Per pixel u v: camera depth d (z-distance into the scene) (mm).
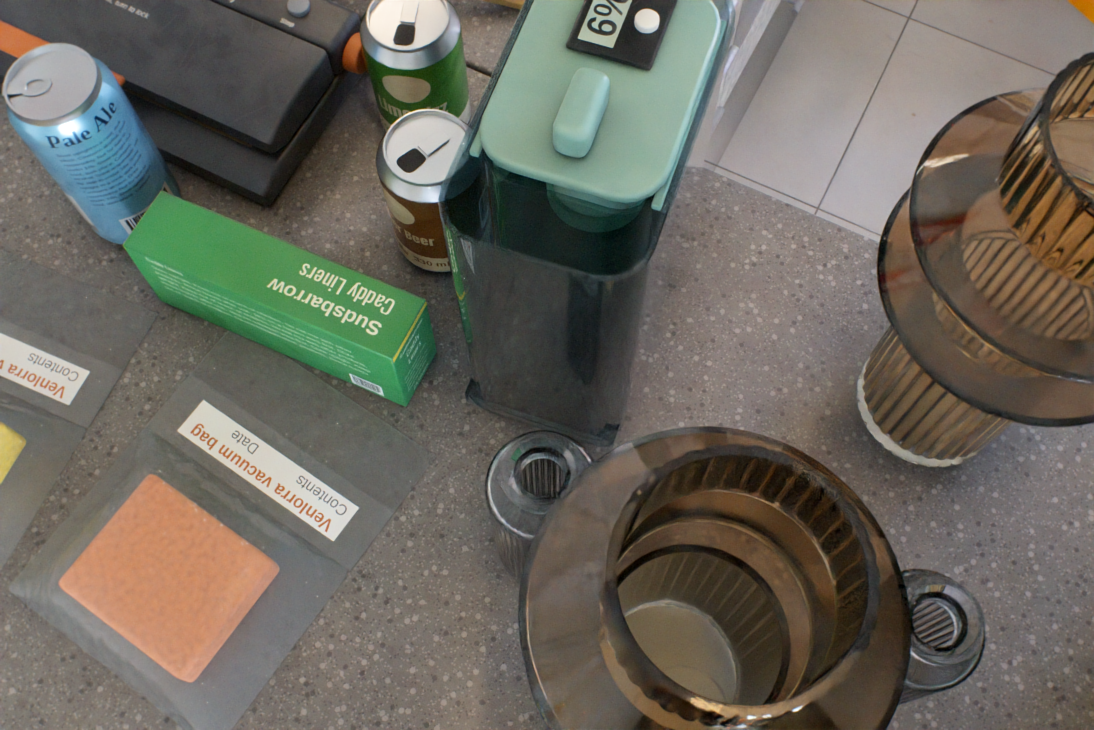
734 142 1868
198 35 751
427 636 658
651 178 502
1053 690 645
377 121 800
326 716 640
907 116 1889
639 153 507
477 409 714
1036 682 647
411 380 699
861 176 1842
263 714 641
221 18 757
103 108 639
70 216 770
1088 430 707
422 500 690
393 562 675
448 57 701
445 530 683
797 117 1888
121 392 719
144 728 638
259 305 661
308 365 726
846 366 725
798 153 1860
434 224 679
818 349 730
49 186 779
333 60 761
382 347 647
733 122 1884
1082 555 676
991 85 1914
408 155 657
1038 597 666
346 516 685
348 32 760
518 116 515
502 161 507
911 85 1914
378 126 798
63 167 658
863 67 1929
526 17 541
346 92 795
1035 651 654
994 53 1941
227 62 742
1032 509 687
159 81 744
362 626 660
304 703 643
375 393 714
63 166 657
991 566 674
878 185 1836
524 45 531
